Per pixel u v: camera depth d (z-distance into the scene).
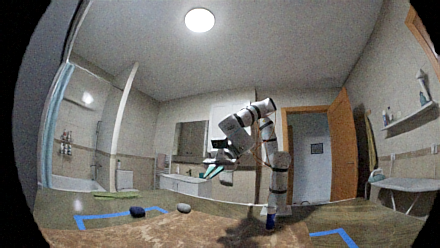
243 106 2.051
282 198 0.758
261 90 2.573
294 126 3.465
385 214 0.249
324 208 0.671
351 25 0.792
